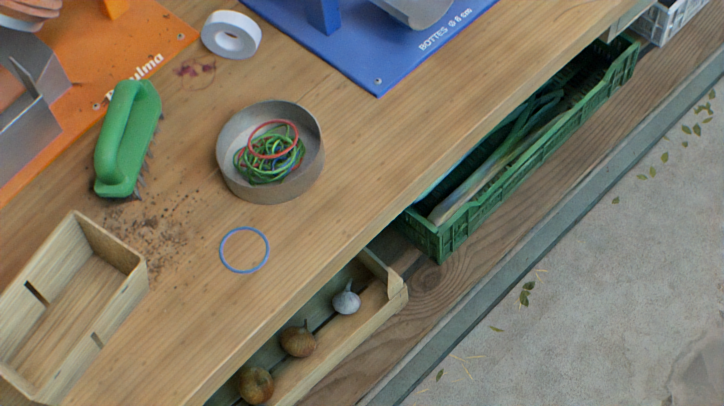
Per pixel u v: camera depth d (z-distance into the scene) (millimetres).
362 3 1104
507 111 1096
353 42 1082
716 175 2062
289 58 1085
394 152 1041
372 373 1657
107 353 957
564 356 1910
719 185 2053
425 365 1685
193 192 1027
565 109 1824
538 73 1087
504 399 1878
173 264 992
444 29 1090
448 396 1878
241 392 1586
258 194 992
